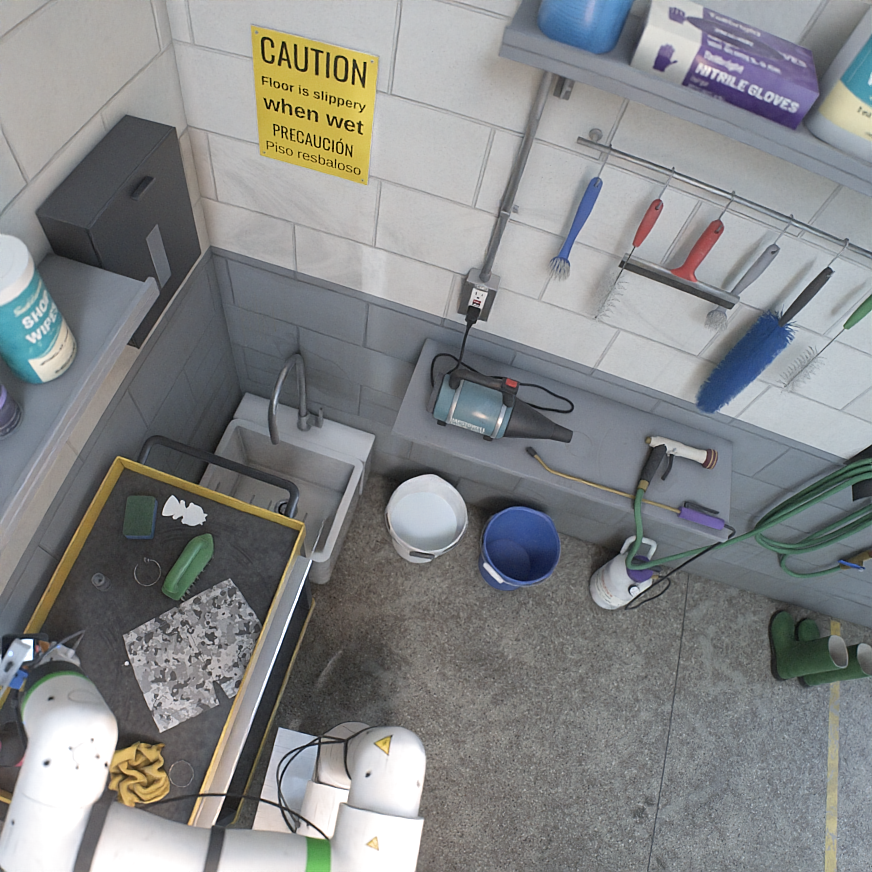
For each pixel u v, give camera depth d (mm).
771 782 2153
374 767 826
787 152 758
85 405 868
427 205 1300
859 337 1246
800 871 2012
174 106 1188
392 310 1627
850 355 1297
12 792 1076
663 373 1539
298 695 2072
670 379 1550
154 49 1049
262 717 1895
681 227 1165
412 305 1590
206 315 1723
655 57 746
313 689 2090
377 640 2205
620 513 2232
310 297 1672
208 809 1144
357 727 1100
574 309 1442
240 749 1211
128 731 1170
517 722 2142
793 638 2359
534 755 2095
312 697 2076
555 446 1590
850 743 2264
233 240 1556
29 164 857
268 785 1321
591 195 1087
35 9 758
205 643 1279
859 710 2335
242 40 1064
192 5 1022
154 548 1357
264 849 733
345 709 2075
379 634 2217
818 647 2121
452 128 1124
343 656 2160
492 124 1095
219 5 1012
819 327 1261
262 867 712
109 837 672
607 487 1544
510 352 1640
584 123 1042
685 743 2185
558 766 2088
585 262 1313
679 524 1541
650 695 2255
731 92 751
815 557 2116
